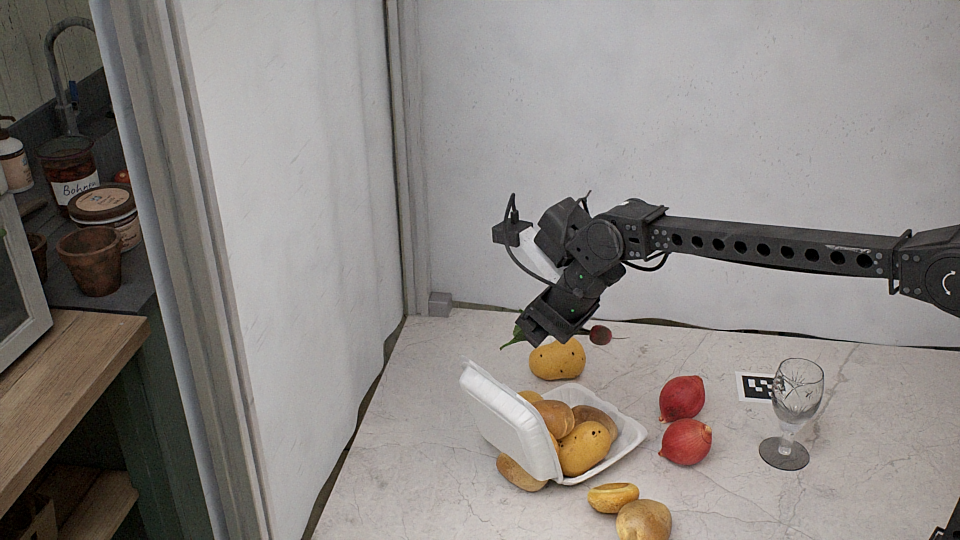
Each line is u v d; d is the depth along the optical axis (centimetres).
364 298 151.4
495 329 173.8
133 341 154.1
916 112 145.3
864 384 157.8
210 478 99.3
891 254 86.1
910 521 131.0
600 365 163.6
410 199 165.9
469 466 142.1
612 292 172.5
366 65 144.8
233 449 94.2
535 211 167.0
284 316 117.7
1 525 167.5
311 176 121.7
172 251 82.3
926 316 163.7
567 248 114.2
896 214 154.4
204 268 82.6
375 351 159.5
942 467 140.2
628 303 173.8
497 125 160.5
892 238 90.1
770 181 156.5
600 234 109.5
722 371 161.5
